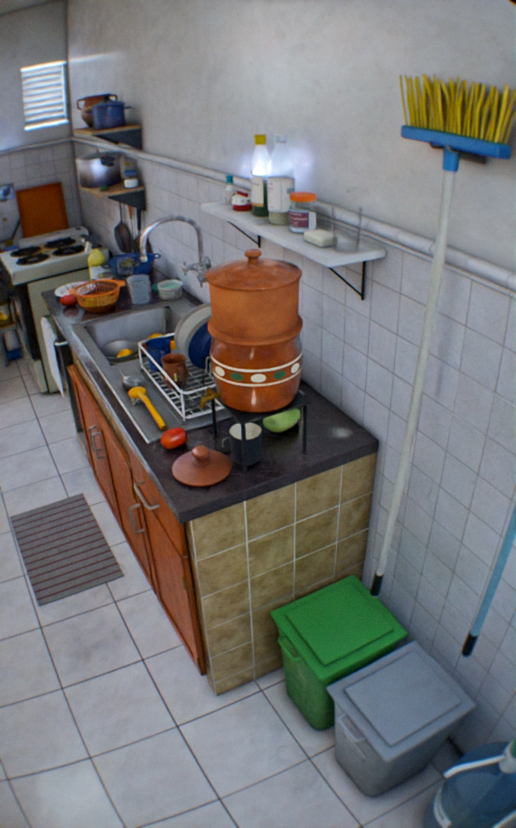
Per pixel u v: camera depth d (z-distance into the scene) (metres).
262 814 1.525
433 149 1.157
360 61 1.244
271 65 1.571
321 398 1.861
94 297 2.451
